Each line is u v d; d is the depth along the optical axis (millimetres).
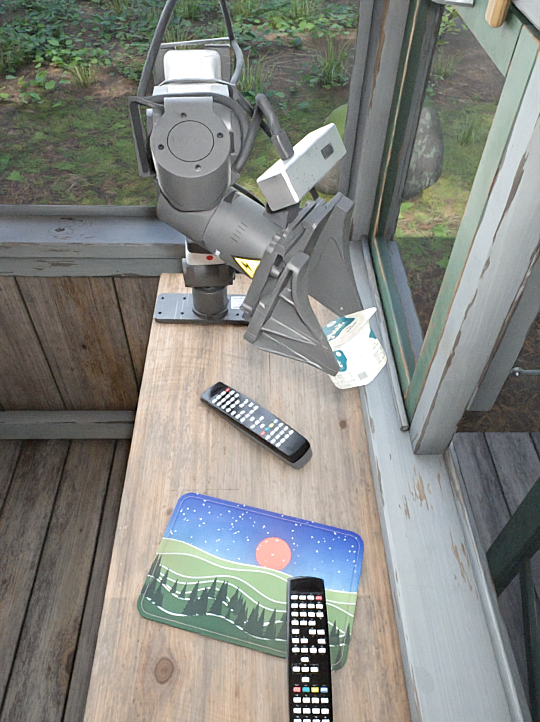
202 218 472
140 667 652
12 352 1458
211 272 930
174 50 662
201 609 694
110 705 627
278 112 3257
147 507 787
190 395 921
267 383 941
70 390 1573
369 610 700
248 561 735
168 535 757
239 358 977
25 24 3920
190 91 529
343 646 669
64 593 1429
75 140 2987
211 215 470
